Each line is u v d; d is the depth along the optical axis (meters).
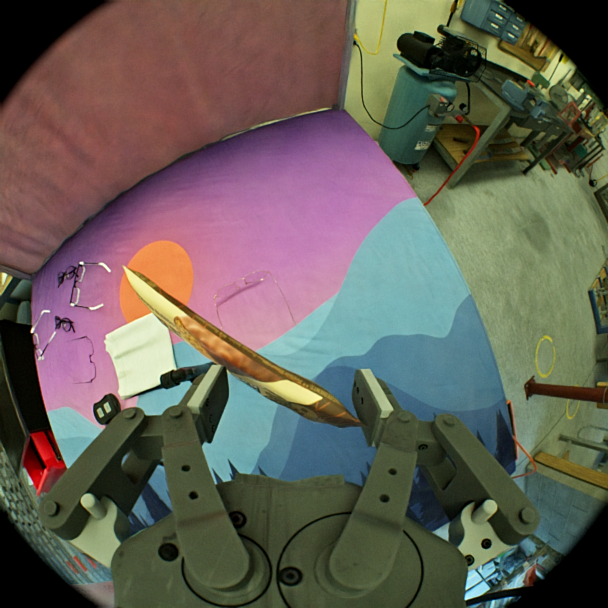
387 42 0.647
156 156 0.499
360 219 0.503
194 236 0.507
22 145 0.168
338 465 0.412
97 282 0.499
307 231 0.500
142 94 0.305
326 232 0.499
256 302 0.476
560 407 1.092
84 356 0.463
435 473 0.065
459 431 0.064
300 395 0.100
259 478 0.052
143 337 0.458
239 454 0.421
